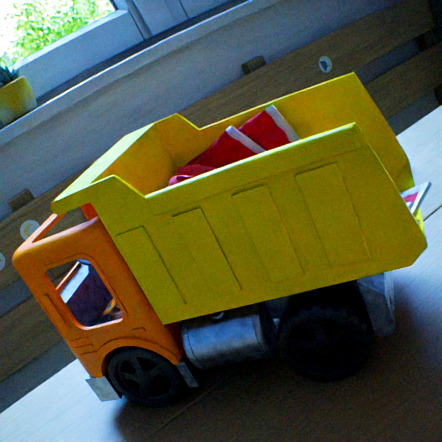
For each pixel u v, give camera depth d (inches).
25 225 34.66
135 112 37.62
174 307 12.83
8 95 33.34
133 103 37.38
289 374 13.79
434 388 10.88
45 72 37.90
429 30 44.26
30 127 33.95
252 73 38.28
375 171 9.41
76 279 15.85
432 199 17.51
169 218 11.46
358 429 11.09
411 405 10.85
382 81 43.33
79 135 36.48
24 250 13.59
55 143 35.96
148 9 39.03
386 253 10.33
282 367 14.17
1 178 35.11
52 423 17.33
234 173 10.26
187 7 40.74
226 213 10.97
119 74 35.31
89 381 15.58
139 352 14.14
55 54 37.80
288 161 9.76
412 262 10.25
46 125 35.35
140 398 15.32
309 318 11.80
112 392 15.55
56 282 36.59
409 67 44.22
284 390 13.37
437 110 24.44
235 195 10.57
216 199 10.84
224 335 13.03
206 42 38.22
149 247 11.99
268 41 40.20
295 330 12.29
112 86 36.42
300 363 12.76
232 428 13.13
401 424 10.58
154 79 37.48
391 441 10.36
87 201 11.84
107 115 36.87
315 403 12.43
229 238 11.31
